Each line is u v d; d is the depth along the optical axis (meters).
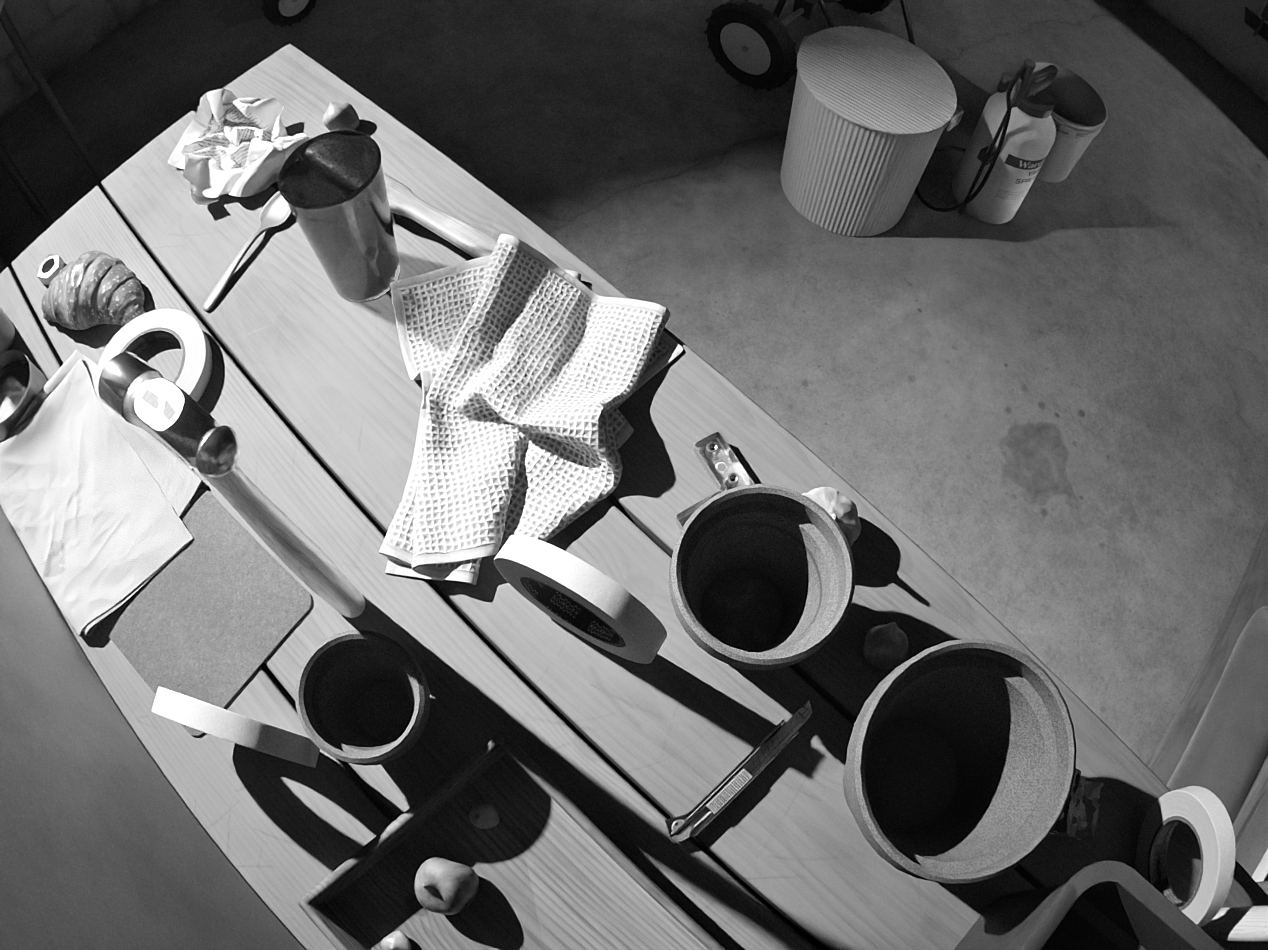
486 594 0.656
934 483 1.627
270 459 0.697
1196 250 1.905
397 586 0.657
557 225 1.852
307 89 0.874
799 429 1.668
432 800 0.553
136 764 0.551
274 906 0.555
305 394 0.721
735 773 0.597
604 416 0.691
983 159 1.698
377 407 0.716
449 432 0.690
